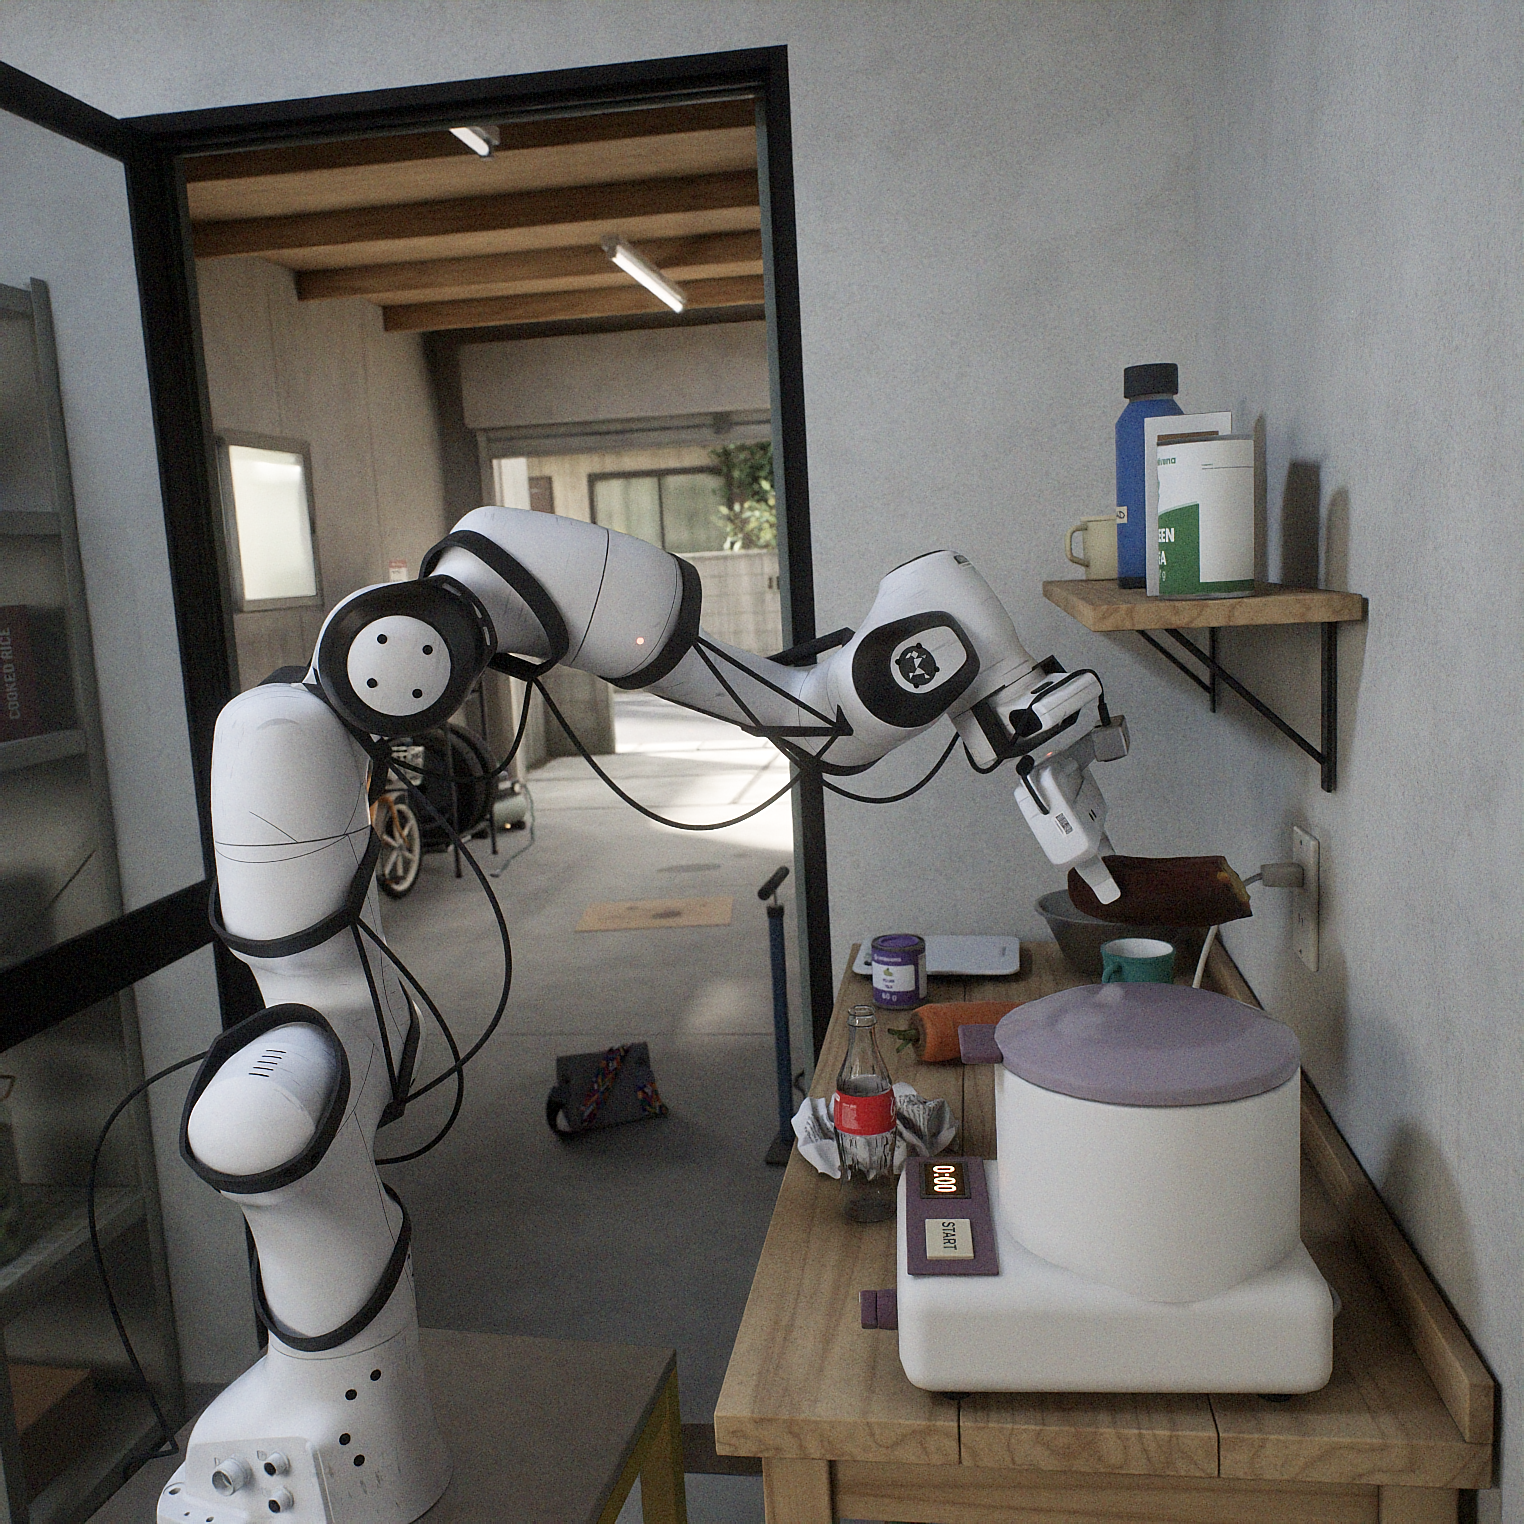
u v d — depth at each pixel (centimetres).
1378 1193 107.5
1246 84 143.2
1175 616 106.9
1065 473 184.8
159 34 193.7
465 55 188.1
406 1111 366.3
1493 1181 82.8
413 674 93.0
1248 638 151.4
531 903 586.0
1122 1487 89.7
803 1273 106.3
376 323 689.0
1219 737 171.5
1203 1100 83.9
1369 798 106.5
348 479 652.4
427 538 745.0
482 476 763.3
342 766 99.9
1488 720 81.2
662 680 108.7
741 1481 212.5
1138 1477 89.5
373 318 685.7
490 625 98.0
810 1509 92.3
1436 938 91.8
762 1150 330.3
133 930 185.8
